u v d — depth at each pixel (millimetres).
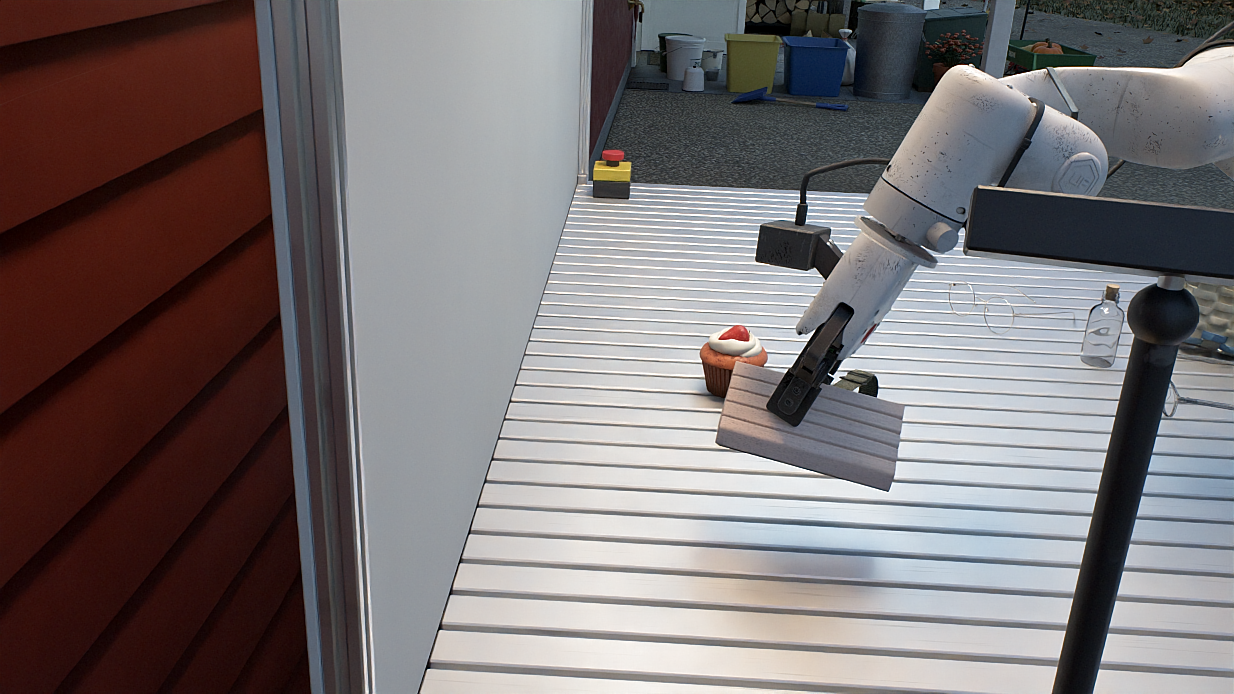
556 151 1632
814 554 939
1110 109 944
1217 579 929
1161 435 1189
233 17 977
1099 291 1630
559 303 1496
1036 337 1443
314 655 512
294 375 459
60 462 729
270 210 1071
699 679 788
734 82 7733
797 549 951
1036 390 1282
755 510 1004
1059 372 1335
